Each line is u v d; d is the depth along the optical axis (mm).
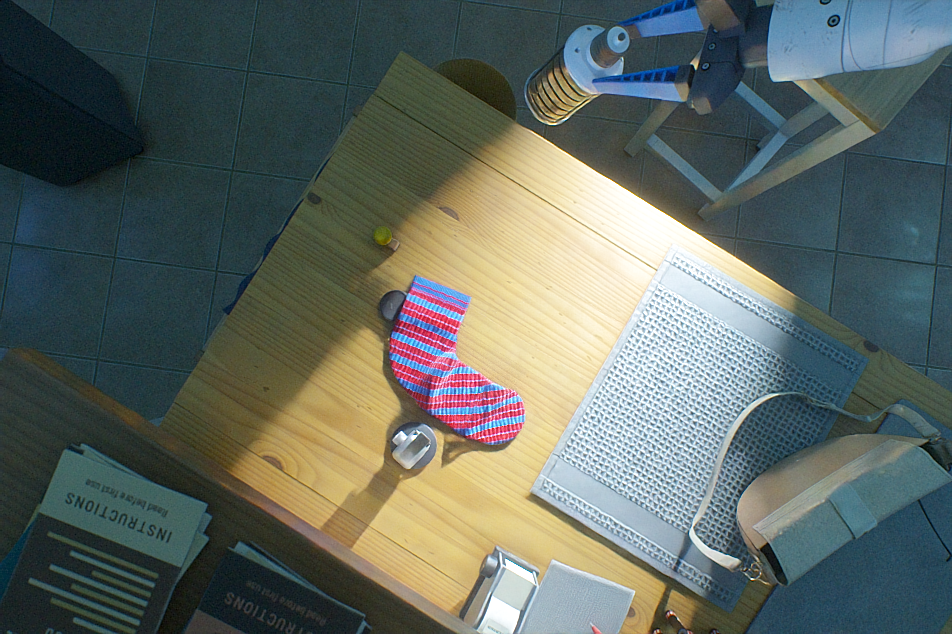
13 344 1530
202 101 1564
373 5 1581
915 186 1572
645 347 761
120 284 1540
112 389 1527
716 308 764
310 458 754
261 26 1575
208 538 358
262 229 1550
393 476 754
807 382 761
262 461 753
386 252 767
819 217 1566
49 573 352
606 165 1567
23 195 1548
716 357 761
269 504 380
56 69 1265
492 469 755
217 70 1569
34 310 1534
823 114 1289
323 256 766
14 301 1535
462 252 768
